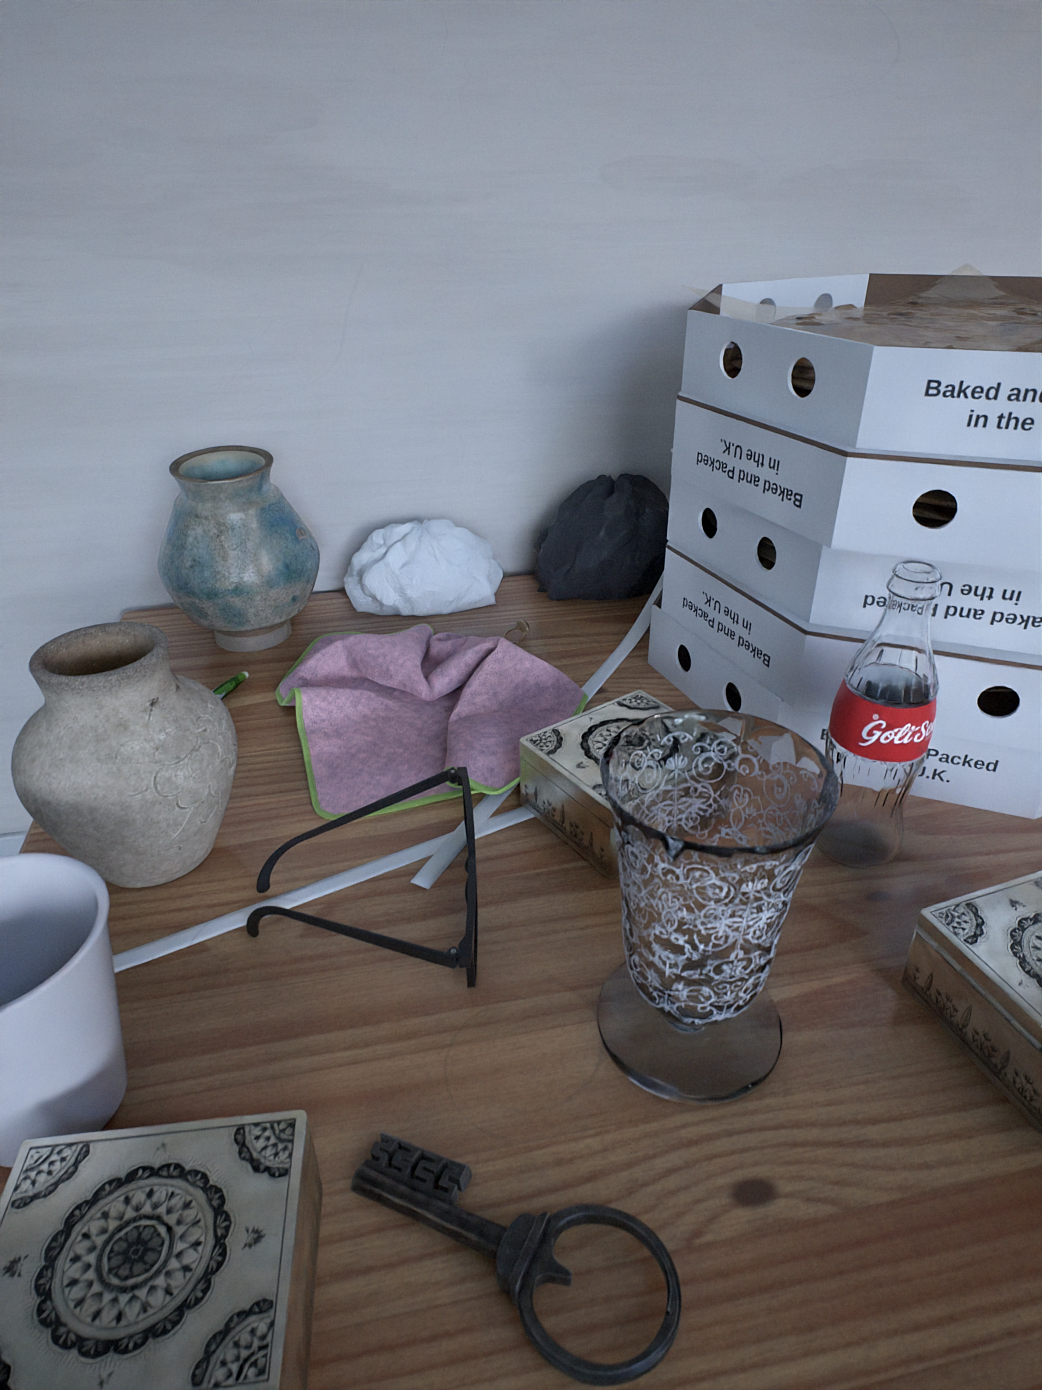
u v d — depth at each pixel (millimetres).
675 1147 356
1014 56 743
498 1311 305
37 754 435
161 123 649
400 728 619
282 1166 301
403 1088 380
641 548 787
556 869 499
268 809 548
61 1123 343
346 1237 327
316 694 624
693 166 735
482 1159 352
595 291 769
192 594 673
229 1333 258
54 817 434
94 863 462
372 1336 299
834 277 733
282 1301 265
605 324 784
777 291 714
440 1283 313
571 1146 357
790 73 716
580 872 496
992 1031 374
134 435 751
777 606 552
